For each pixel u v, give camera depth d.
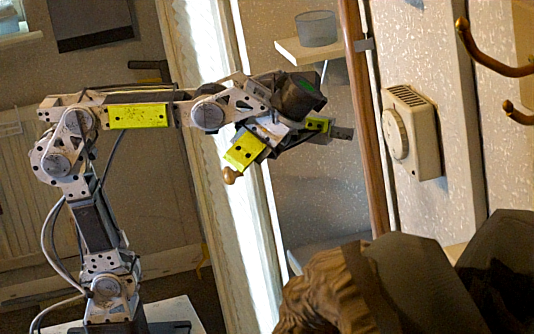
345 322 0.619
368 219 2.178
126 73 3.740
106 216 1.751
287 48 1.941
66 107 1.641
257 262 2.470
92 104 1.698
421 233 1.287
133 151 3.846
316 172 2.114
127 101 1.654
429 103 1.136
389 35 1.211
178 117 1.639
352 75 1.282
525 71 0.786
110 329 1.784
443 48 1.065
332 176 2.125
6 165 3.689
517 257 0.699
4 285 3.907
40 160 1.678
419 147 1.141
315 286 0.651
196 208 3.877
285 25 1.994
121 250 1.793
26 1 3.567
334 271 0.645
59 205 1.782
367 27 1.278
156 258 3.999
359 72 1.278
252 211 2.218
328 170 2.119
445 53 1.064
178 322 1.887
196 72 2.636
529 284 0.694
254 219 2.220
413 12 1.118
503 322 0.696
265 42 1.996
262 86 1.681
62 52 3.590
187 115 1.637
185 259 4.026
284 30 1.997
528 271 0.691
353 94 1.294
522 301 0.700
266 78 1.748
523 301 0.699
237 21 2.000
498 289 0.705
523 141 0.941
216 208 2.905
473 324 0.614
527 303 0.701
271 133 1.640
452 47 1.003
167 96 1.664
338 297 0.627
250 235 2.464
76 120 1.637
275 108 1.635
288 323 0.767
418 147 1.141
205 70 2.462
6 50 3.609
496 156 1.009
